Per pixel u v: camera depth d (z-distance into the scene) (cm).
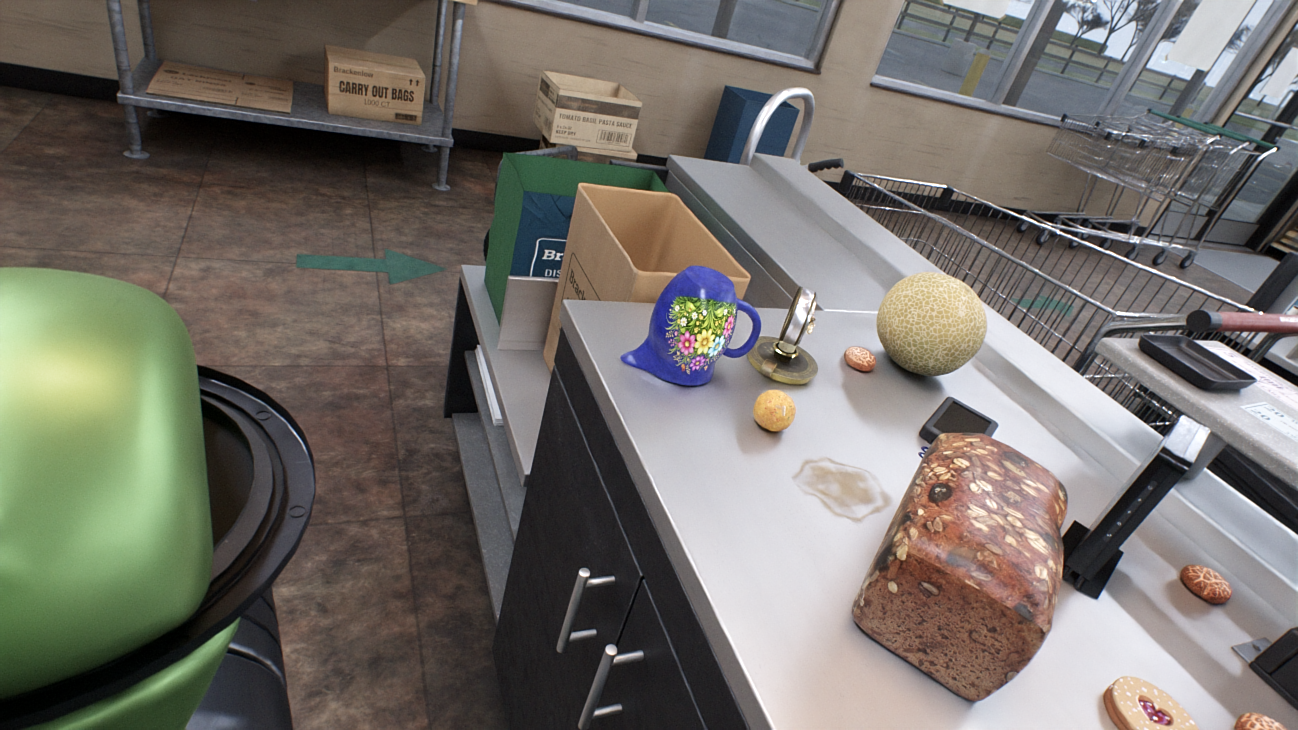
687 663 62.2
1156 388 83.1
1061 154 524.7
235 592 20.0
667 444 74.6
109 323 18.2
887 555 56.4
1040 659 62.6
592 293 114.6
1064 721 57.7
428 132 319.2
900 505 71.7
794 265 126.3
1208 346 96.5
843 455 81.1
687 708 62.1
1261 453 74.0
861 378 97.6
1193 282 551.8
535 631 105.7
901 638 57.6
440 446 189.4
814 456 79.5
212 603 19.6
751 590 60.8
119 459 16.6
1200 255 639.6
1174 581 77.3
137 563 16.7
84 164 265.4
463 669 139.3
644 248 133.8
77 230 229.1
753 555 64.3
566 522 92.6
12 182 242.8
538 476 104.5
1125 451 92.3
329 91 301.0
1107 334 119.7
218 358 195.7
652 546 68.8
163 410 17.8
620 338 90.0
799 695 53.3
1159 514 88.0
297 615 139.8
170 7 305.8
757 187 160.3
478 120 378.3
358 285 244.4
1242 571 80.6
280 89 314.3
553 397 98.0
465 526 169.1
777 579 62.6
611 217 127.4
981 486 60.5
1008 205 558.6
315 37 330.3
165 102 273.1
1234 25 544.5
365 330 223.9
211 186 276.3
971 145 509.0
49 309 17.6
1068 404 99.5
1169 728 58.0
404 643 140.7
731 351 88.6
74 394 16.5
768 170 166.1
